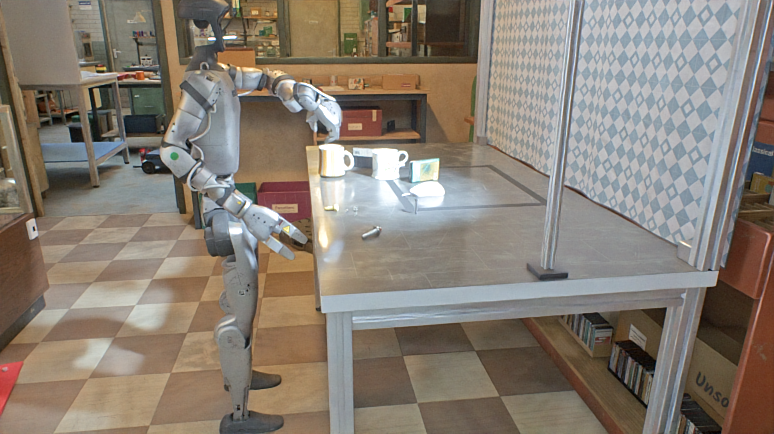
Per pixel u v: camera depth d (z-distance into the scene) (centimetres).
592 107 153.3
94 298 265.1
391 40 833.2
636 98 132.2
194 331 234.9
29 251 240.6
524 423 178.4
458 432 174.3
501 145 222.3
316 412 183.6
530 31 190.9
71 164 553.8
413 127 392.1
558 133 96.0
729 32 102.5
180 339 228.6
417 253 115.0
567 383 199.2
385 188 165.9
